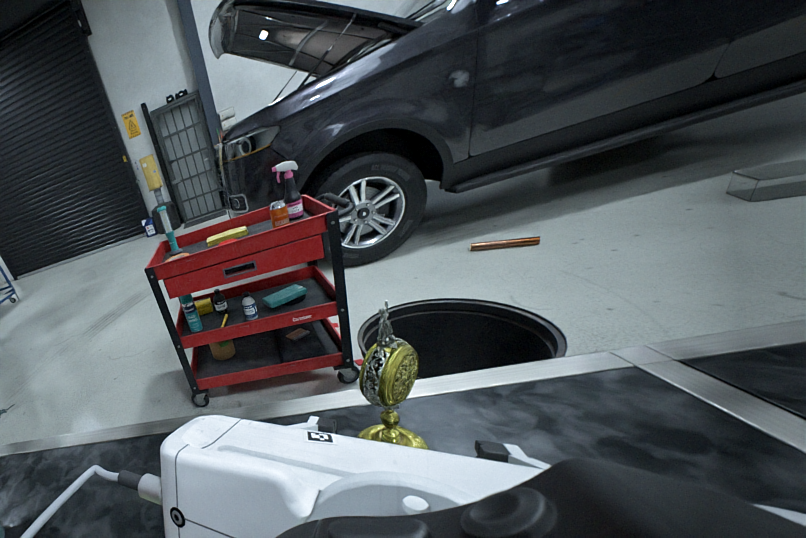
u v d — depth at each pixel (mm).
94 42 5713
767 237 1405
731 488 235
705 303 1240
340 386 1511
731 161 1982
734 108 1725
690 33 1634
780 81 1705
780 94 1676
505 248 2013
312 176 2502
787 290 1174
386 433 333
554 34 1701
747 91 1740
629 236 1715
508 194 2662
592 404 315
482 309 975
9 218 7495
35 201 7208
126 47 5682
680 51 1668
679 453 262
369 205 2279
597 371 343
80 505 423
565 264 1699
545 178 2682
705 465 250
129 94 6018
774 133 2084
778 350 300
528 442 306
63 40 5709
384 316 271
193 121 6097
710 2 1574
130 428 521
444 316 1056
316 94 1988
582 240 1822
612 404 309
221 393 1758
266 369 1508
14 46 5857
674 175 2065
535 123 1897
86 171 6749
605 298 1422
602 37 1682
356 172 2153
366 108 1965
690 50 1660
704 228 1579
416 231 2659
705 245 1485
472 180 2087
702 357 318
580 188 2337
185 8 5164
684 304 1267
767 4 1553
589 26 1669
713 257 1412
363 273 2360
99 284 4833
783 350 299
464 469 121
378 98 1936
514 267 1823
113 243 7434
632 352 346
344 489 102
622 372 332
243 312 1624
